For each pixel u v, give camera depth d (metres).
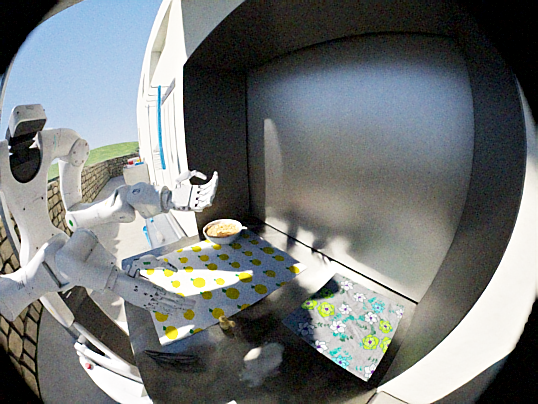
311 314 0.423
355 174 0.484
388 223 0.432
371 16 0.181
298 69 0.505
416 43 0.179
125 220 0.445
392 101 0.321
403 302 0.390
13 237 0.302
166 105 0.871
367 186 0.462
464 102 0.156
